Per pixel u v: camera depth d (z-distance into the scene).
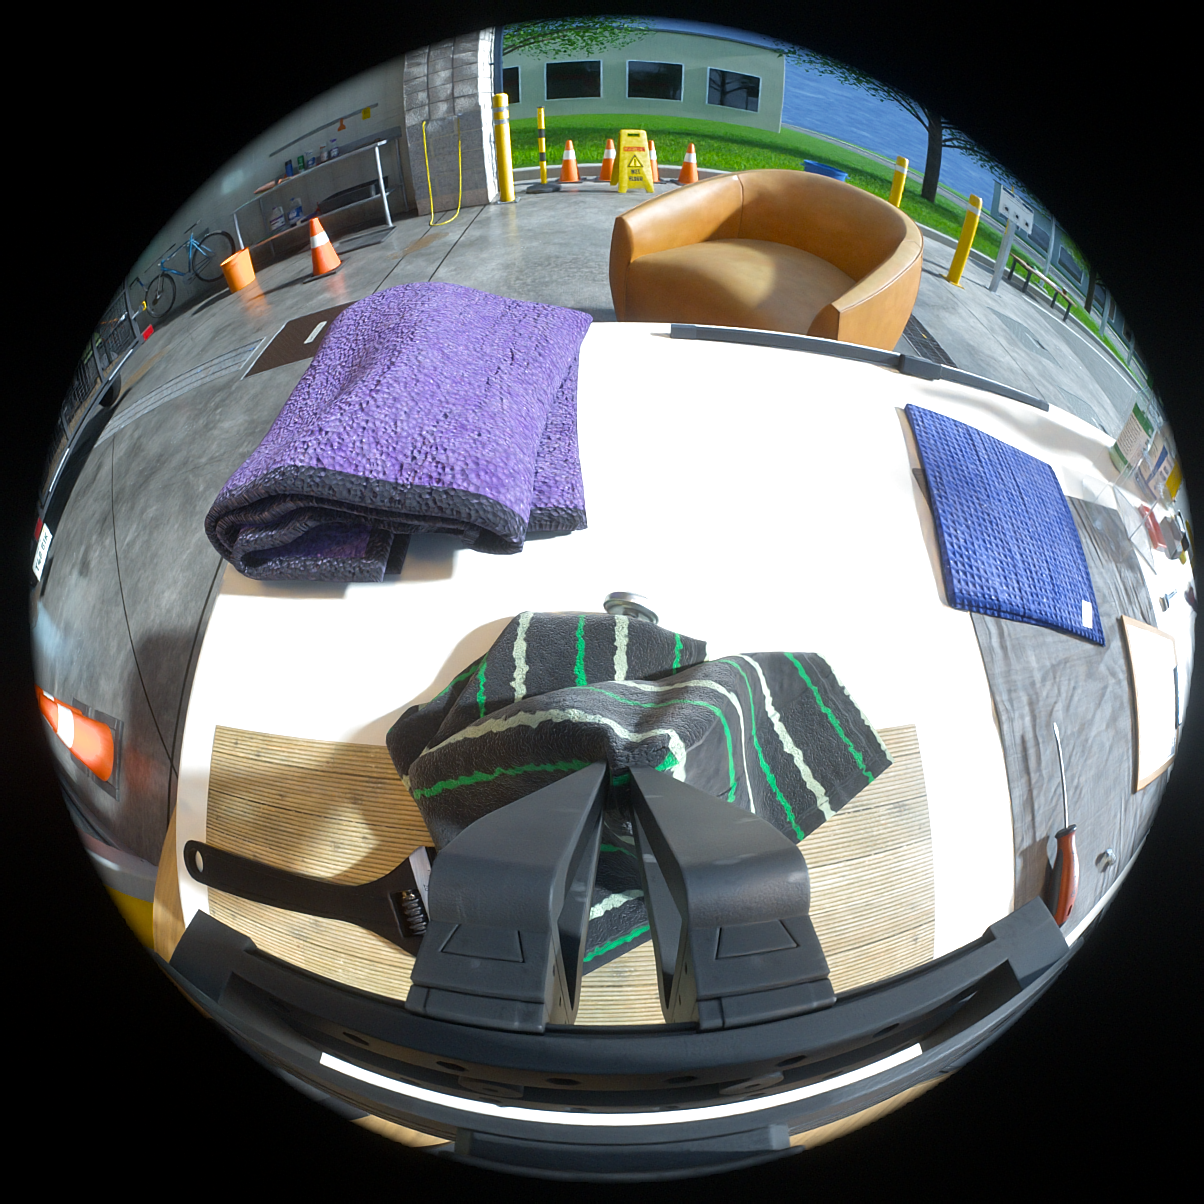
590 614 0.247
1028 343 2.188
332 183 2.467
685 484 0.291
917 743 0.211
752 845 0.068
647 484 0.291
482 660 0.219
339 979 0.149
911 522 0.282
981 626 0.244
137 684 0.932
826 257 1.209
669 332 0.381
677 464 0.299
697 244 1.261
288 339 1.811
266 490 0.183
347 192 2.571
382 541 0.238
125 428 1.683
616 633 0.215
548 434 0.296
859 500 0.290
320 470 0.187
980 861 0.176
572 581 0.257
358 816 0.193
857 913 0.171
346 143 2.088
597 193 2.861
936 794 0.198
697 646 0.226
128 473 1.429
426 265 2.113
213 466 1.365
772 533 0.274
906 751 0.209
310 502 0.194
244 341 1.902
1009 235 2.016
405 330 0.243
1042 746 0.203
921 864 0.179
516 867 0.064
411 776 0.175
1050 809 0.182
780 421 0.324
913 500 0.292
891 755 0.206
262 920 0.157
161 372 1.974
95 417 2.004
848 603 0.252
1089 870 0.148
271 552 0.236
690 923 0.059
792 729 0.214
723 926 0.059
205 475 1.344
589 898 0.097
